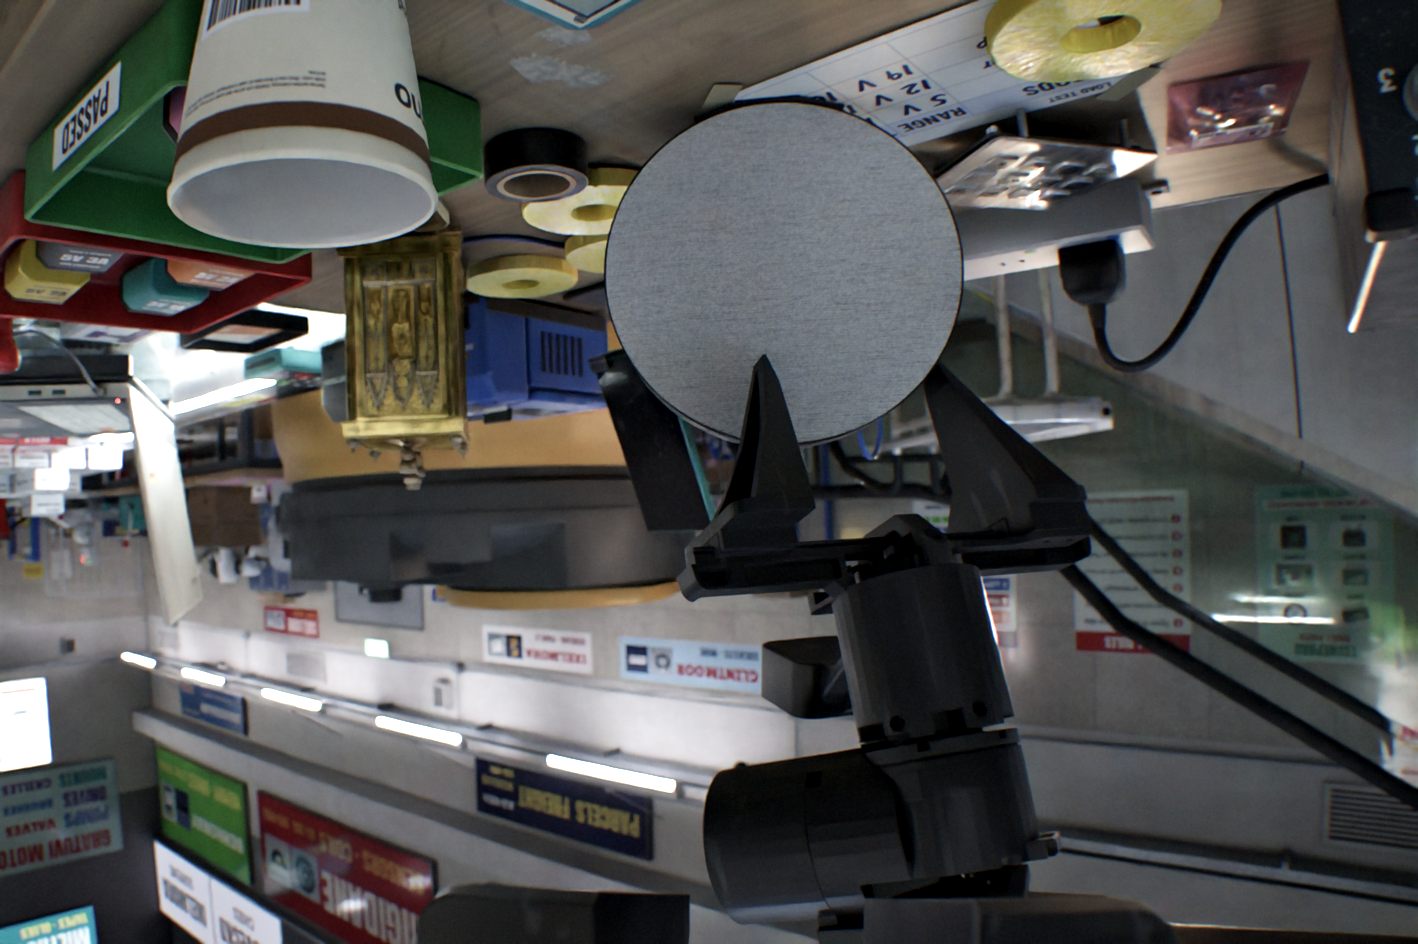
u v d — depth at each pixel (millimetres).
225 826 11943
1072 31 290
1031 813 280
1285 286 2160
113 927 13116
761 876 308
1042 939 114
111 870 13176
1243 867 3851
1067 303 2607
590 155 426
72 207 385
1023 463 327
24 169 393
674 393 372
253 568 5019
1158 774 4322
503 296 664
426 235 542
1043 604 4784
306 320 730
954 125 384
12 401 799
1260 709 2325
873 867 286
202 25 228
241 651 11530
